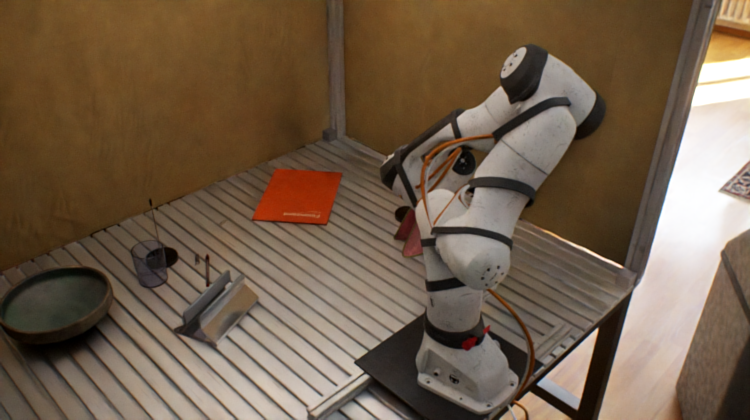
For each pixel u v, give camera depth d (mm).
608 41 1600
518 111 1344
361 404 1417
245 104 2144
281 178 2199
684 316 2762
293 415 1390
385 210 2050
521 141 1189
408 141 2246
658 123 1591
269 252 1866
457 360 1355
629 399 2392
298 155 2346
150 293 1716
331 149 2384
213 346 1566
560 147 1189
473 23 1869
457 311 1316
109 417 1384
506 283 1756
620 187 1727
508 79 1238
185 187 2108
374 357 1480
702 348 2186
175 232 1946
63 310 1645
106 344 1561
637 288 2913
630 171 1690
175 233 1942
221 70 2033
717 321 2081
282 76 2209
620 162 1699
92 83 1769
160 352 1540
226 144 2153
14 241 1784
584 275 1785
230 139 2160
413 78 2119
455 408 1361
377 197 2113
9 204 1735
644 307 2808
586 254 1864
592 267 1815
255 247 1886
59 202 1831
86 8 1679
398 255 1857
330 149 2384
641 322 2731
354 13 2196
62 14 1645
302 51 2229
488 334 1542
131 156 1930
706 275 2991
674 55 1503
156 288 1733
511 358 1479
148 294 1713
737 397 1946
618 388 2435
